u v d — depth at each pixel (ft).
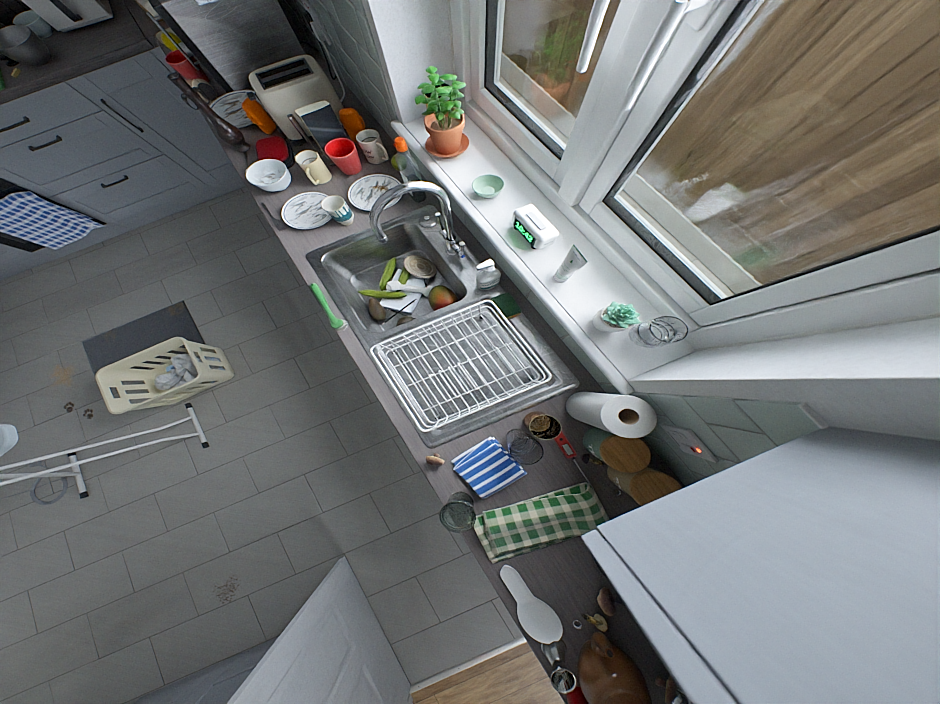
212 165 6.287
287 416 5.729
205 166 6.251
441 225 2.802
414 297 3.489
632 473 2.141
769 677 0.458
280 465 5.514
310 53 3.920
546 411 2.605
